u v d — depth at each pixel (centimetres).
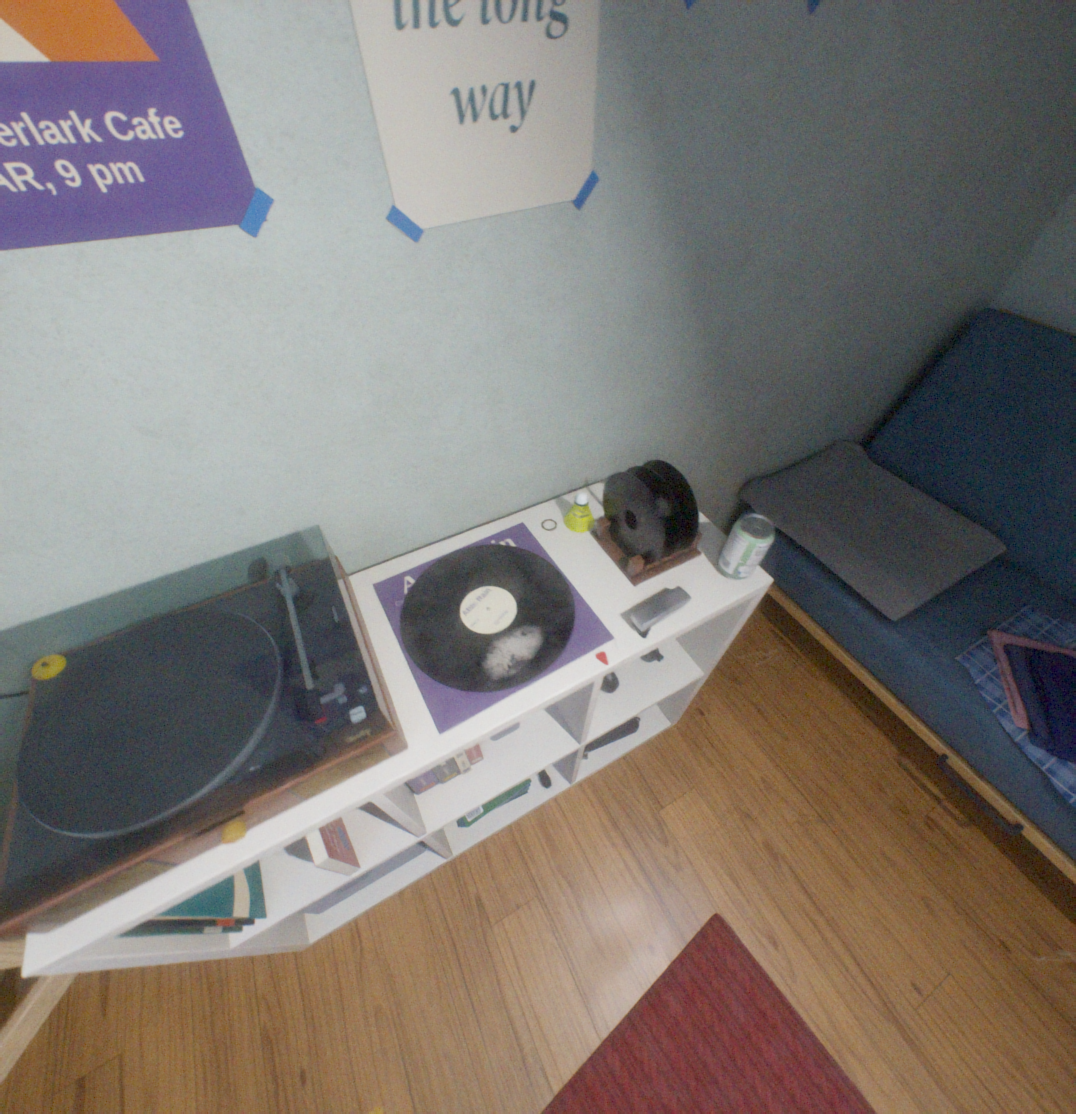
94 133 40.8
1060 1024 101.6
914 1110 93.6
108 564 68.1
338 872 81.0
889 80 75.2
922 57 75.2
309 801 60.5
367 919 112.7
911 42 72.5
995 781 108.7
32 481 56.5
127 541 67.1
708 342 97.0
